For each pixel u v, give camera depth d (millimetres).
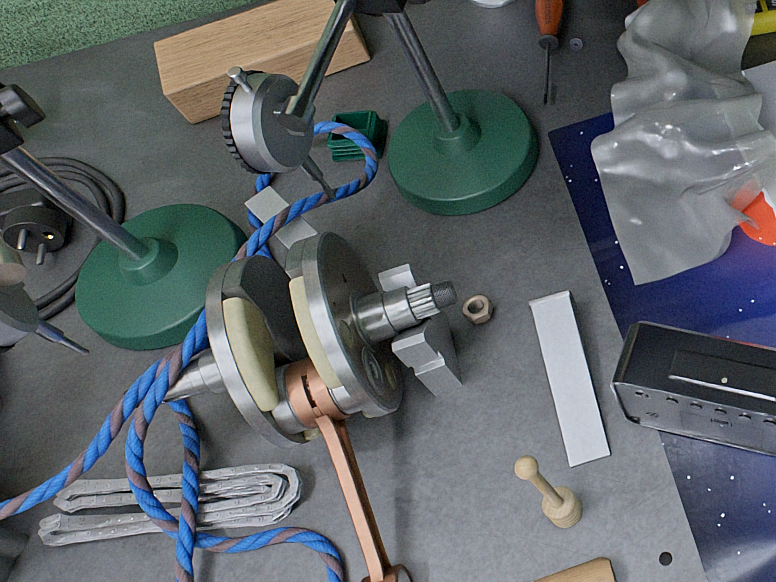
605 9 733
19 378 562
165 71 657
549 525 496
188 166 656
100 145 671
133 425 458
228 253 585
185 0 736
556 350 534
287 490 507
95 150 668
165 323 557
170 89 646
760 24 694
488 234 610
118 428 454
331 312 438
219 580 487
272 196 542
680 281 581
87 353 461
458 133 611
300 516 505
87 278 577
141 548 498
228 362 426
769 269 583
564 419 520
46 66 722
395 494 510
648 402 485
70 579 490
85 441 536
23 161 469
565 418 520
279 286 498
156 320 557
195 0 739
